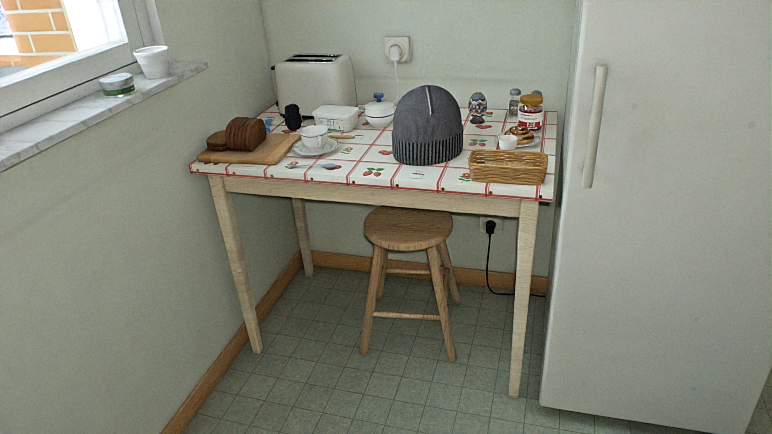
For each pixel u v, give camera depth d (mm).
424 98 1403
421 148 1425
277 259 2185
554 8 1634
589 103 1135
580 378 1496
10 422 1081
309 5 1842
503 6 1673
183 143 1551
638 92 1097
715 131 1090
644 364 1415
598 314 1380
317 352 1919
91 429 1298
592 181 1158
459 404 1682
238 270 1749
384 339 1957
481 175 1339
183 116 1540
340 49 1888
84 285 1246
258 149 1580
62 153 1156
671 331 1344
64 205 1173
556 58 1703
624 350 1411
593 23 1059
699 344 1339
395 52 1785
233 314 1896
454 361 1843
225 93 1731
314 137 1530
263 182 1563
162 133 1461
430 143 1419
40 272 1127
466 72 1805
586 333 1418
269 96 2005
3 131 1050
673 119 1103
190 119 1572
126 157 1341
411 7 1752
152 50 1350
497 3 1673
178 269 1580
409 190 1393
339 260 2333
